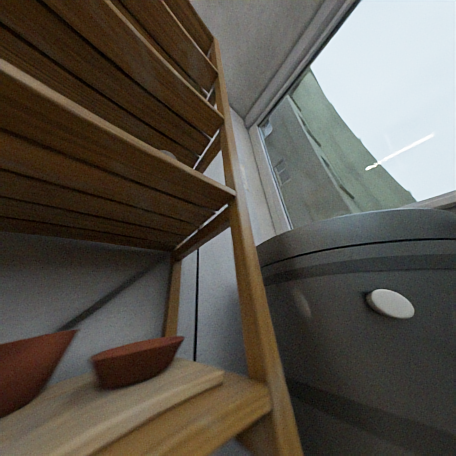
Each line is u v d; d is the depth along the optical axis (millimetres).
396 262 300
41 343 245
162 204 354
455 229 337
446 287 279
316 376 299
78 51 392
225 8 1425
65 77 425
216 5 1413
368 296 281
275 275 400
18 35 393
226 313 670
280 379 214
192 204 365
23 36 385
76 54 395
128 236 479
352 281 306
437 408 237
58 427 162
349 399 268
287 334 349
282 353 355
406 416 243
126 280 504
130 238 486
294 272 364
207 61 635
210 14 1438
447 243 315
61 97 201
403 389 249
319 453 289
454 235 326
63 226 406
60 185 300
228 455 501
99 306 434
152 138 540
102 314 443
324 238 355
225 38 1530
